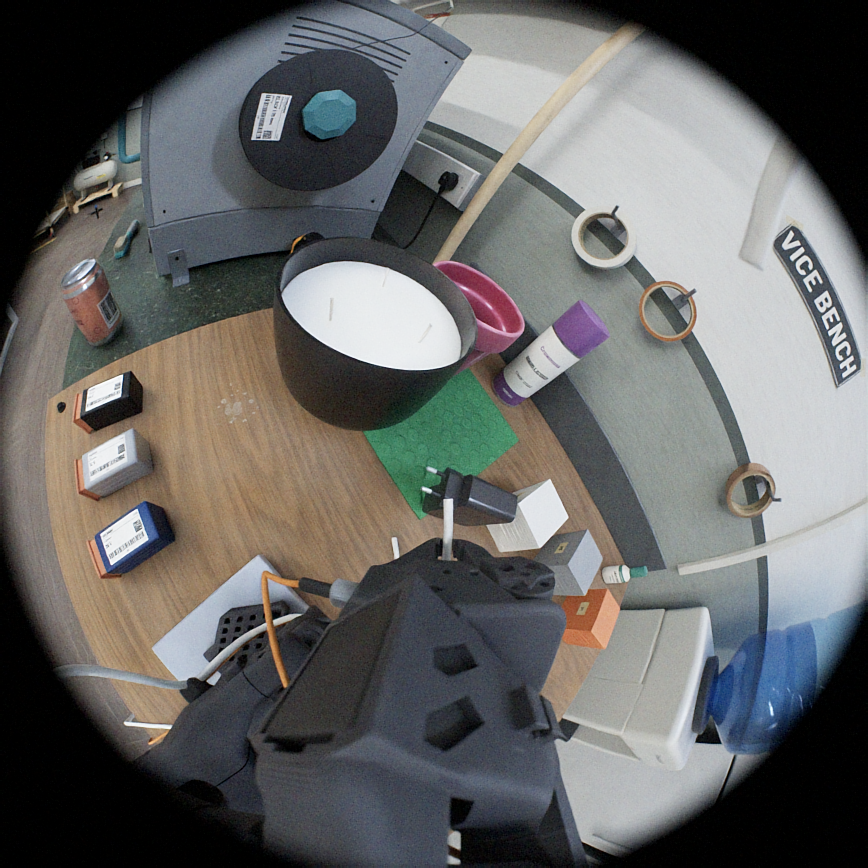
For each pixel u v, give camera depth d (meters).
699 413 0.284
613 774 0.284
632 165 0.183
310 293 0.161
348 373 0.135
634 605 0.477
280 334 0.132
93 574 0.066
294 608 0.159
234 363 0.227
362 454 0.267
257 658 0.059
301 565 0.192
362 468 0.261
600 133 0.177
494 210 0.383
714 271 0.187
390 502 0.260
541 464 0.404
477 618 0.054
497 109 0.239
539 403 0.457
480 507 0.208
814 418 0.119
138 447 0.124
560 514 0.280
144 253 0.188
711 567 0.300
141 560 0.104
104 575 0.067
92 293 0.080
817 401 0.110
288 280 0.152
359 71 0.082
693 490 0.321
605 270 0.311
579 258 0.331
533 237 0.365
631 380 0.357
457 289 0.213
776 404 0.174
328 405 0.166
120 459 0.106
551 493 0.287
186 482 0.161
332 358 0.127
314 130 0.133
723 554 0.284
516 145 0.233
